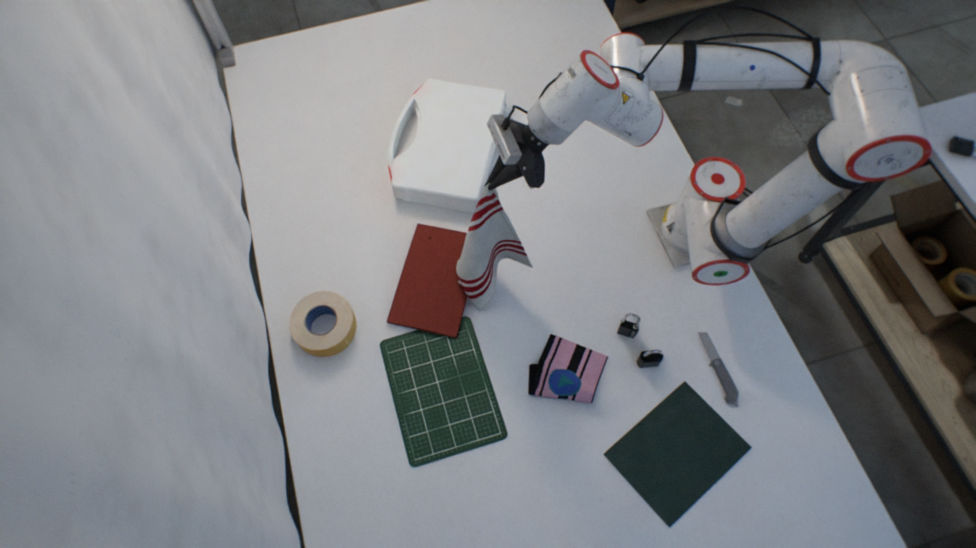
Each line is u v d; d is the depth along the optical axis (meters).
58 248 0.711
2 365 0.569
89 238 0.801
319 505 1.369
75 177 0.815
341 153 1.772
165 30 1.437
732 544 1.312
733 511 1.340
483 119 1.726
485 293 1.489
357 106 1.844
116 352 0.788
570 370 1.463
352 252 1.635
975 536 1.959
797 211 1.199
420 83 1.874
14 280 0.623
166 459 0.838
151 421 0.836
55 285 0.688
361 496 1.375
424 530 1.341
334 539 1.339
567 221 1.657
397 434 1.430
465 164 1.663
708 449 1.393
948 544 1.951
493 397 1.458
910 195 2.049
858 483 1.357
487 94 1.763
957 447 1.919
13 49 0.740
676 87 1.139
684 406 1.436
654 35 2.895
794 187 1.169
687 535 1.322
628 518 1.340
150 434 0.819
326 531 1.346
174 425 0.904
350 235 1.657
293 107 1.849
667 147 1.749
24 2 0.792
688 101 2.725
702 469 1.375
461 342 1.518
